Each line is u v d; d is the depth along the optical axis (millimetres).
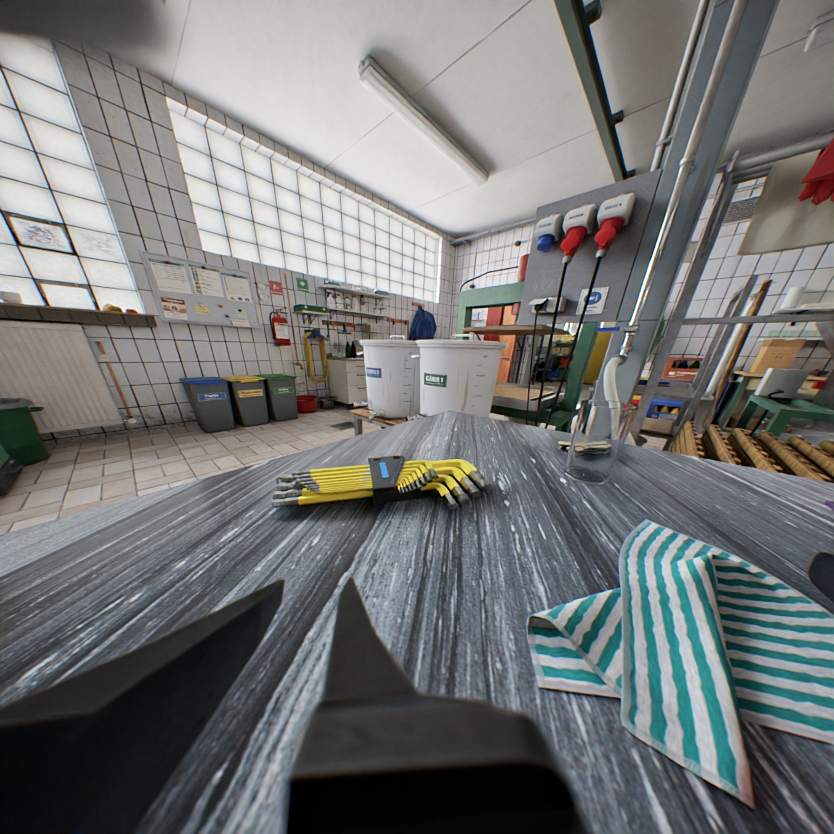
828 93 1874
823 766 123
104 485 1489
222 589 203
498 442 546
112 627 174
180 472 1661
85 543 245
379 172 2853
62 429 1980
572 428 2873
